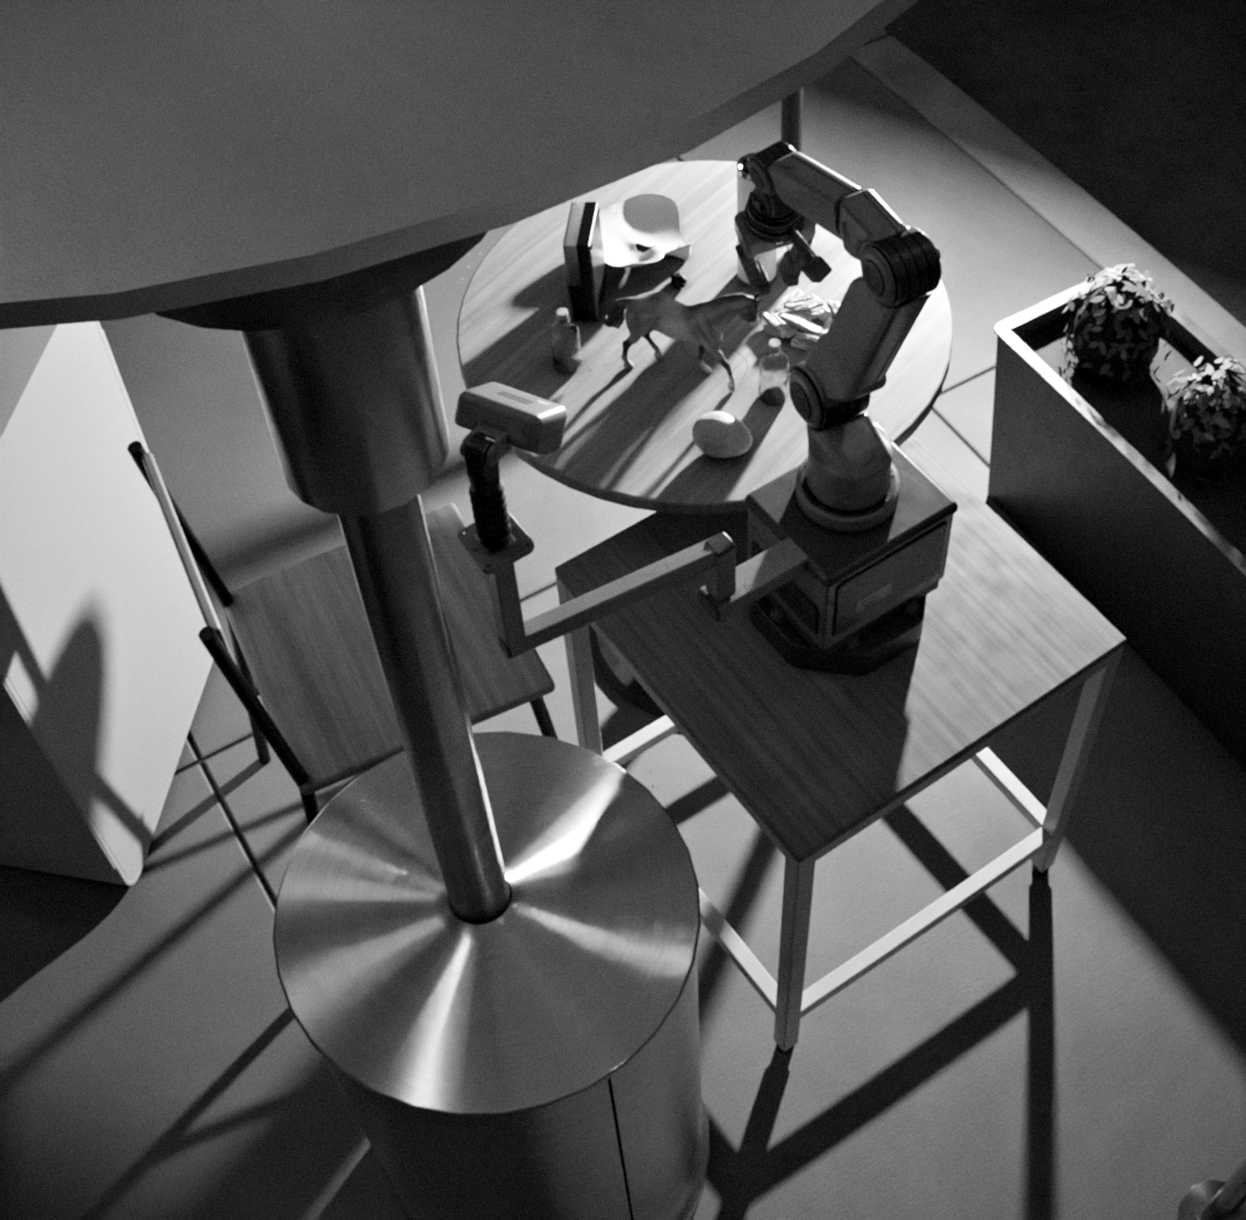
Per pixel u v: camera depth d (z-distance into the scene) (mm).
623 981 1730
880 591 2038
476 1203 1933
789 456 2205
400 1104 1674
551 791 1870
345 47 602
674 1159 2093
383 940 1761
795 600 2052
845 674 2127
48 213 576
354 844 1843
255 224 571
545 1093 1667
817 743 2069
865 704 2099
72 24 609
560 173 584
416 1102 1668
